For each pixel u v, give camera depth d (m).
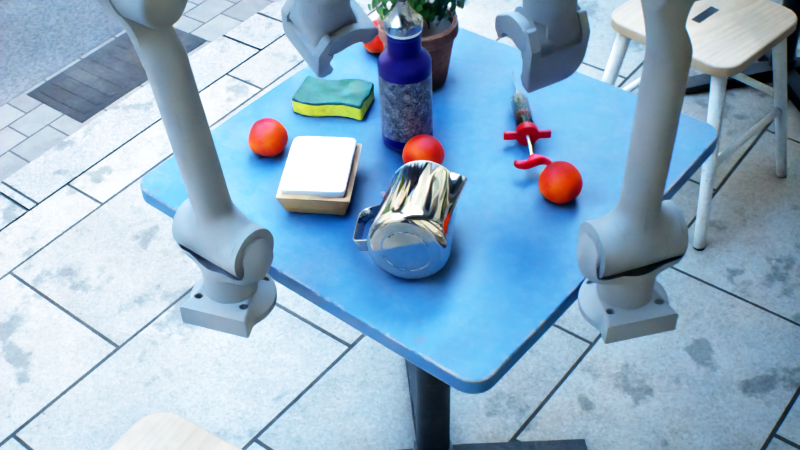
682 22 0.941
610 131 1.487
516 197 1.404
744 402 2.005
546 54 1.285
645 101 1.021
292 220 1.419
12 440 2.144
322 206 1.400
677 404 2.024
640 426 1.997
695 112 2.699
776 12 2.208
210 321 1.276
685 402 2.025
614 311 1.204
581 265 1.172
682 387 2.053
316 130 1.561
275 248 1.382
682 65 0.978
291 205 1.411
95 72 3.142
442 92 1.599
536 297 1.266
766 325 2.142
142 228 2.593
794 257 2.276
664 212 1.141
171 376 2.229
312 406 2.129
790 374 2.040
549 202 1.389
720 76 2.092
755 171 2.503
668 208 1.153
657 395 2.046
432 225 1.247
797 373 2.040
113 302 2.413
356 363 2.200
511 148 1.482
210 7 3.361
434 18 1.491
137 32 1.025
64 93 3.079
